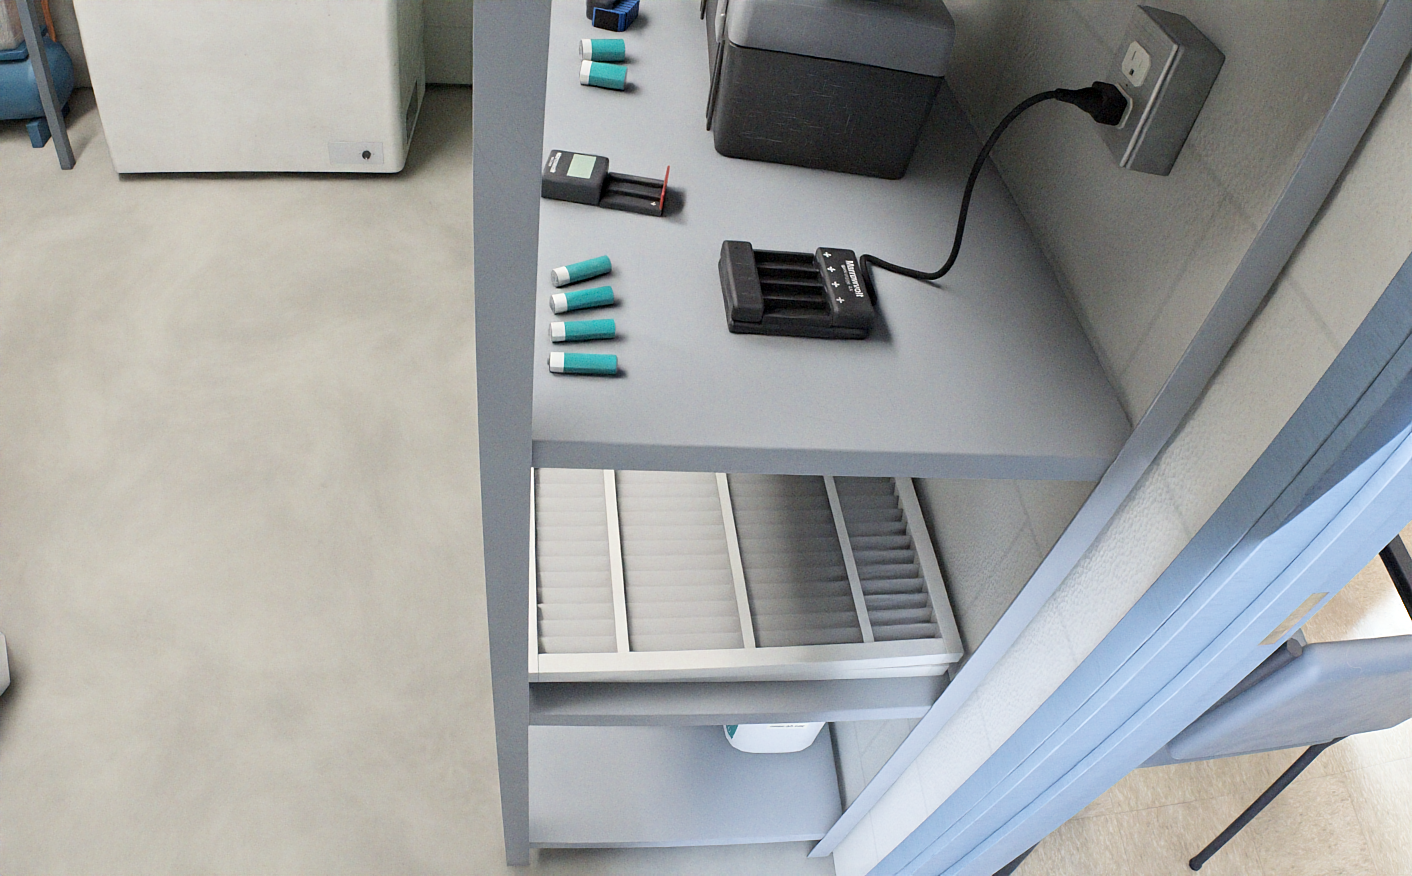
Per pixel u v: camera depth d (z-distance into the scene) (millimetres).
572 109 936
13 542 1619
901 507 1172
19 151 2455
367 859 1366
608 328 708
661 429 664
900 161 906
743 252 761
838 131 881
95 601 1573
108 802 1340
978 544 1039
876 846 1285
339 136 2365
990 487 1016
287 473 1831
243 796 1395
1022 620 890
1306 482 532
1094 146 808
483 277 530
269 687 1530
